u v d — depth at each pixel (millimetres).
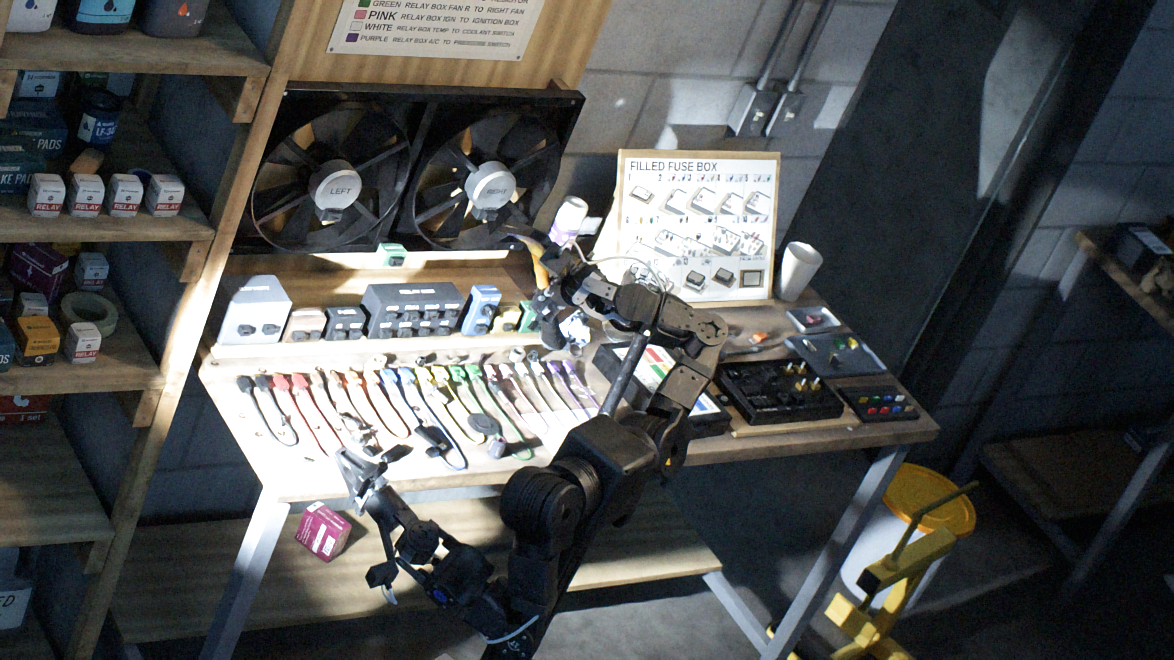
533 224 4472
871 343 5746
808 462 5705
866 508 4430
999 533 5689
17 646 4080
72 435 4081
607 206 4539
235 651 4431
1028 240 5337
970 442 5728
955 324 5538
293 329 3829
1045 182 5265
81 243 3936
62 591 4131
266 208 3834
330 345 3880
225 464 4518
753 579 5183
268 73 3342
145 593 4220
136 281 3831
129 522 3840
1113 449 5845
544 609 3179
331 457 3619
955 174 5474
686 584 5087
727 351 4311
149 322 3786
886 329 5697
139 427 3824
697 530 5288
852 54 4588
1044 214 5300
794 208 4824
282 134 3716
